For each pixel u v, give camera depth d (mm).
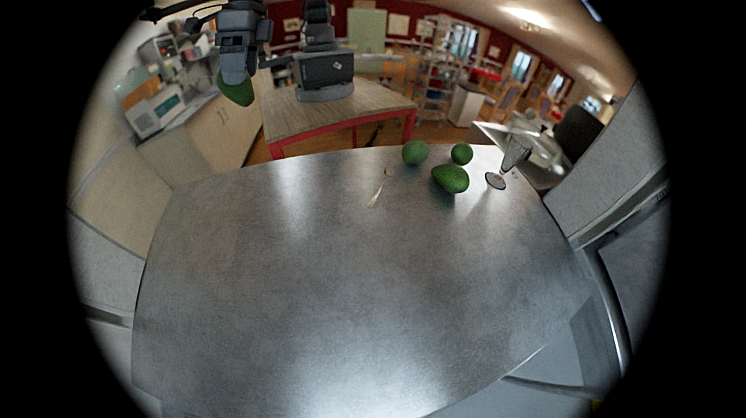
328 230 286
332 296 226
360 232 286
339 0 2629
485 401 601
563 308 192
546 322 185
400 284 239
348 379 162
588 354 201
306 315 208
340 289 232
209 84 1183
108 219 409
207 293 205
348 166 378
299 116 478
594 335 198
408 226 295
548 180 483
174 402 81
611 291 197
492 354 171
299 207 311
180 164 917
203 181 350
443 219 306
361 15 2838
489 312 209
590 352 197
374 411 137
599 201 188
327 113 486
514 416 477
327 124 468
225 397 119
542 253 263
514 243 278
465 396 141
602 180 175
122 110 416
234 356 159
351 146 1945
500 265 253
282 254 257
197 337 161
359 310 217
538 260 254
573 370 538
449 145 451
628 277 150
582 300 192
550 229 297
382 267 253
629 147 102
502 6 1429
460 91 2031
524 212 323
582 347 233
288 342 184
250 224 285
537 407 463
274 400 133
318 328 199
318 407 136
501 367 157
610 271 210
